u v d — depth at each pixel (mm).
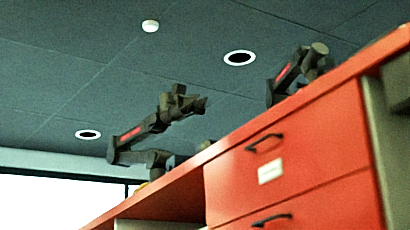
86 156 6601
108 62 4540
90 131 5875
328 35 4343
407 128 1202
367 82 1189
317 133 1271
